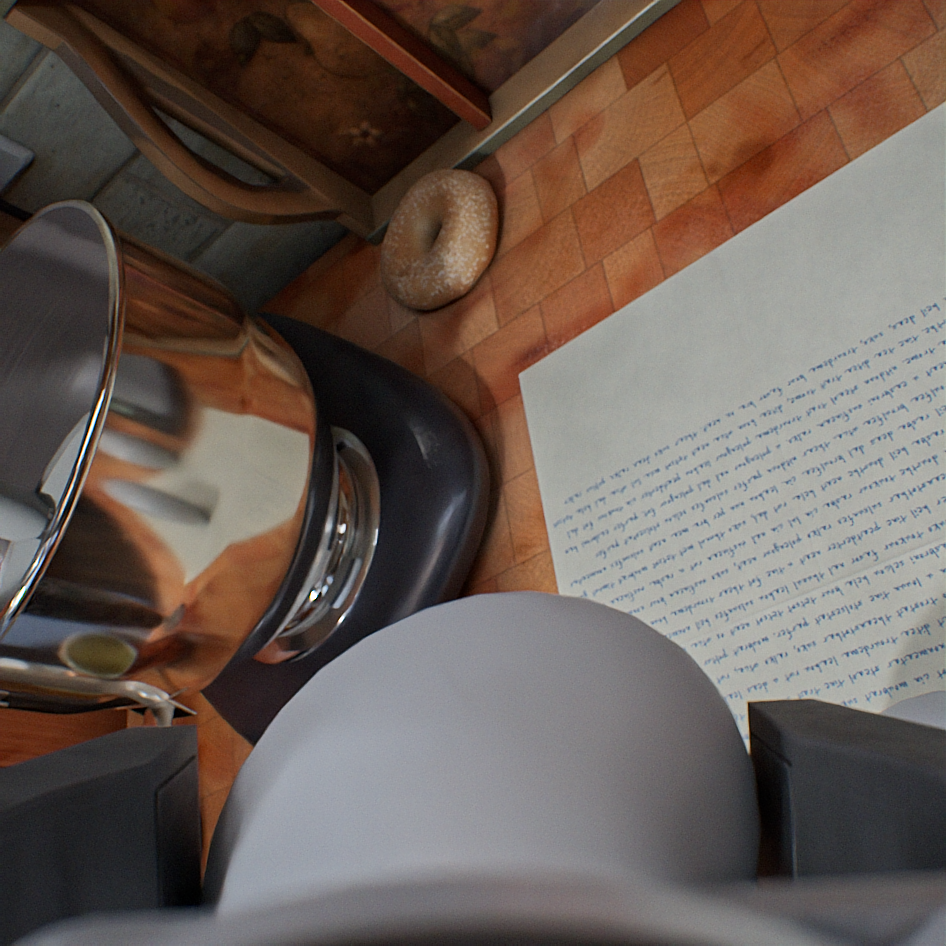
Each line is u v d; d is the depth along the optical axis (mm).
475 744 109
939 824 98
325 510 470
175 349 399
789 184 450
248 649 459
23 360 546
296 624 524
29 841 102
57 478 466
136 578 389
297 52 565
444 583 491
